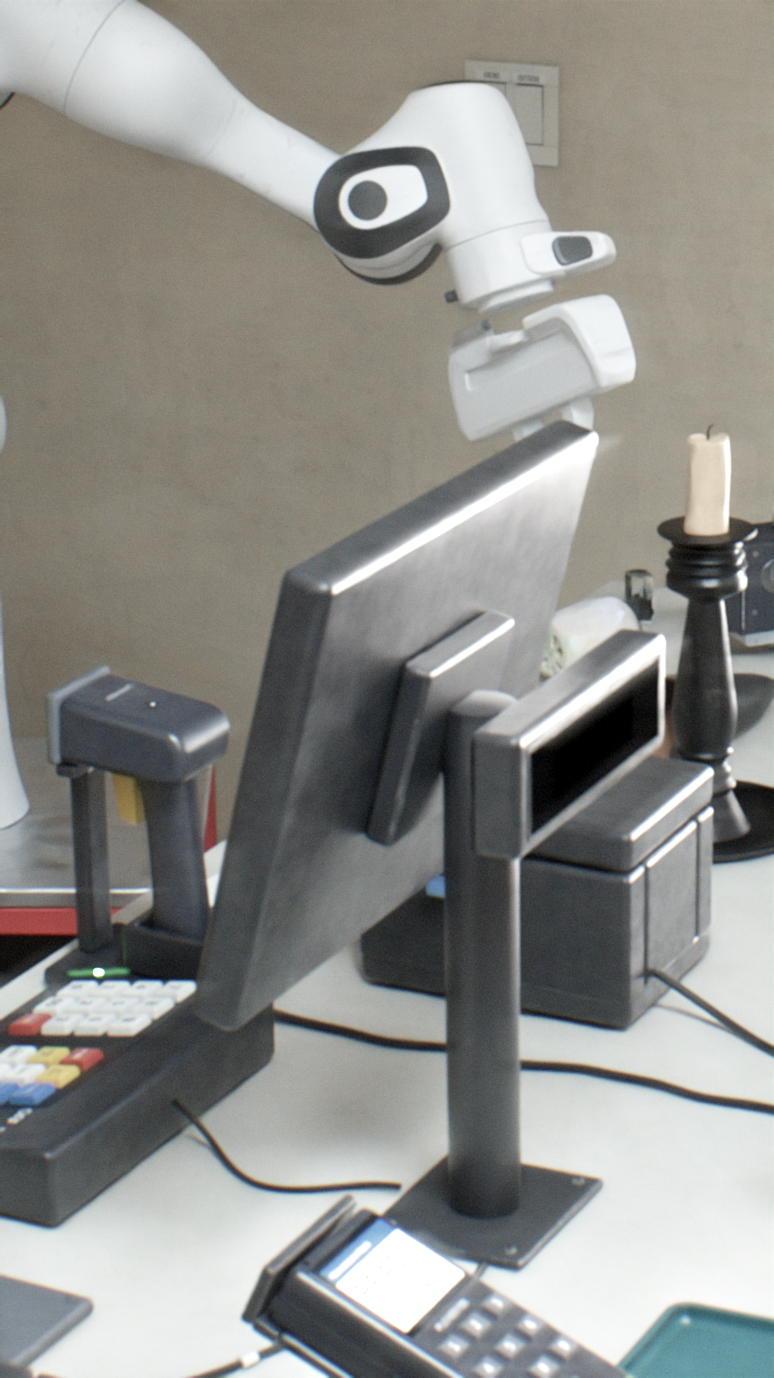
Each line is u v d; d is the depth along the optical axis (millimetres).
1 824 3011
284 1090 2160
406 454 4152
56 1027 2153
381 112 4090
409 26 4058
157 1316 1867
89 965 2303
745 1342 1847
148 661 4342
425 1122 2120
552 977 2263
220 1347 1836
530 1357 1643
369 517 4186
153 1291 1895
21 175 4294
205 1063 2113
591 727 1910
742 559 2585
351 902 1942
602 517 4068
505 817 1834
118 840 2995
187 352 4244
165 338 4253
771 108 3906
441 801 1971
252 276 4192
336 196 2815
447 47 4044
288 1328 1639
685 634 2586
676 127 3952
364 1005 2291
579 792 1902
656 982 2288
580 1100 2156
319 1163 2061
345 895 1930
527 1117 2131
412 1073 2190
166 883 2284
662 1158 2078
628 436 4038
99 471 4322
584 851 2238
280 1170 2050
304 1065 2197
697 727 2582
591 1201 2021
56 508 4356
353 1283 1640
